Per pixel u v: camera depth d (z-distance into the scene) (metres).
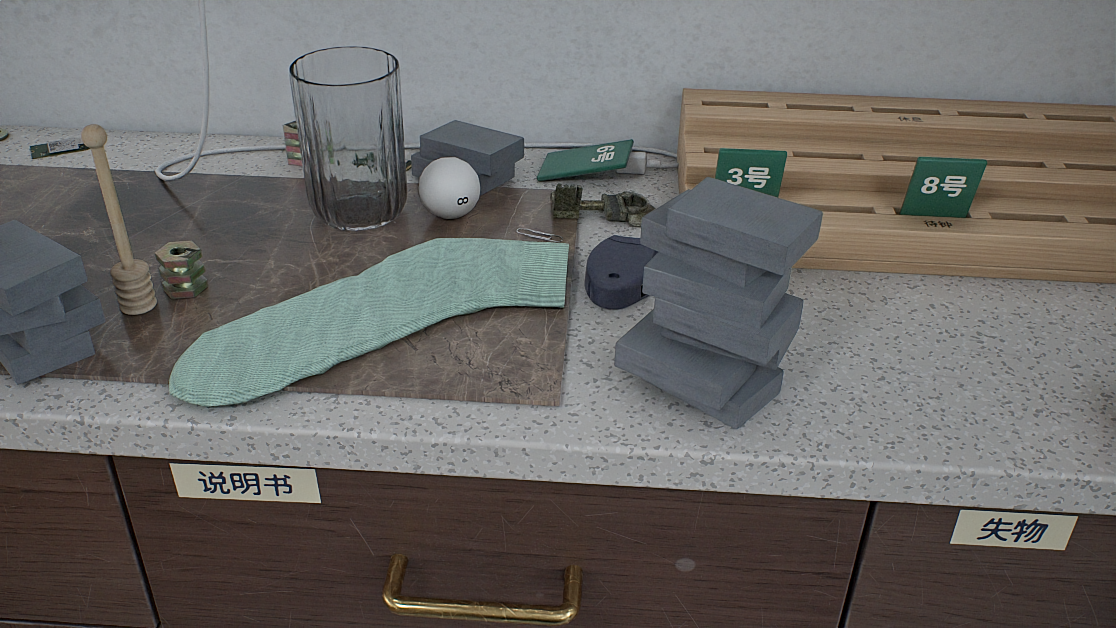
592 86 0.755
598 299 0.600
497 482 0.534
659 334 0.529
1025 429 0.517
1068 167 0.675
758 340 0.479
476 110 0.771
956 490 0.500
